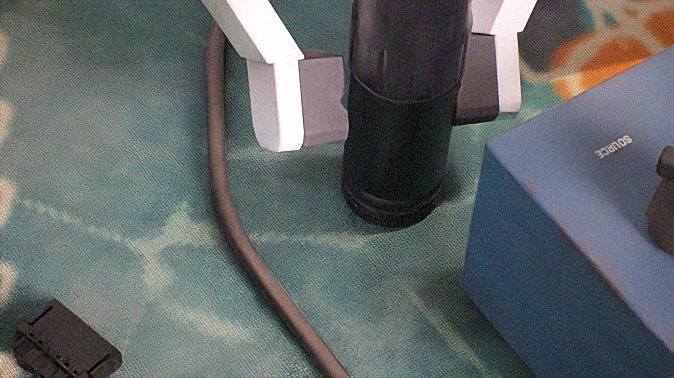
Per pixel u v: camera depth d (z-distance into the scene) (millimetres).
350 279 391
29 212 397
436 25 351
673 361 324
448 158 412
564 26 438
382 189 389
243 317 384
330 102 370
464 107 380
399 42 354
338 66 370
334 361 373
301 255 394
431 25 350
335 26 434
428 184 391
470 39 378
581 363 354
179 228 397
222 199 396
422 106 368
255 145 411
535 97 424
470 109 381
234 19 363
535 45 434
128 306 384
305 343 377
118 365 373
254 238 396
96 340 373
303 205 402
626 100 358
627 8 443
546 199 342
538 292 357
